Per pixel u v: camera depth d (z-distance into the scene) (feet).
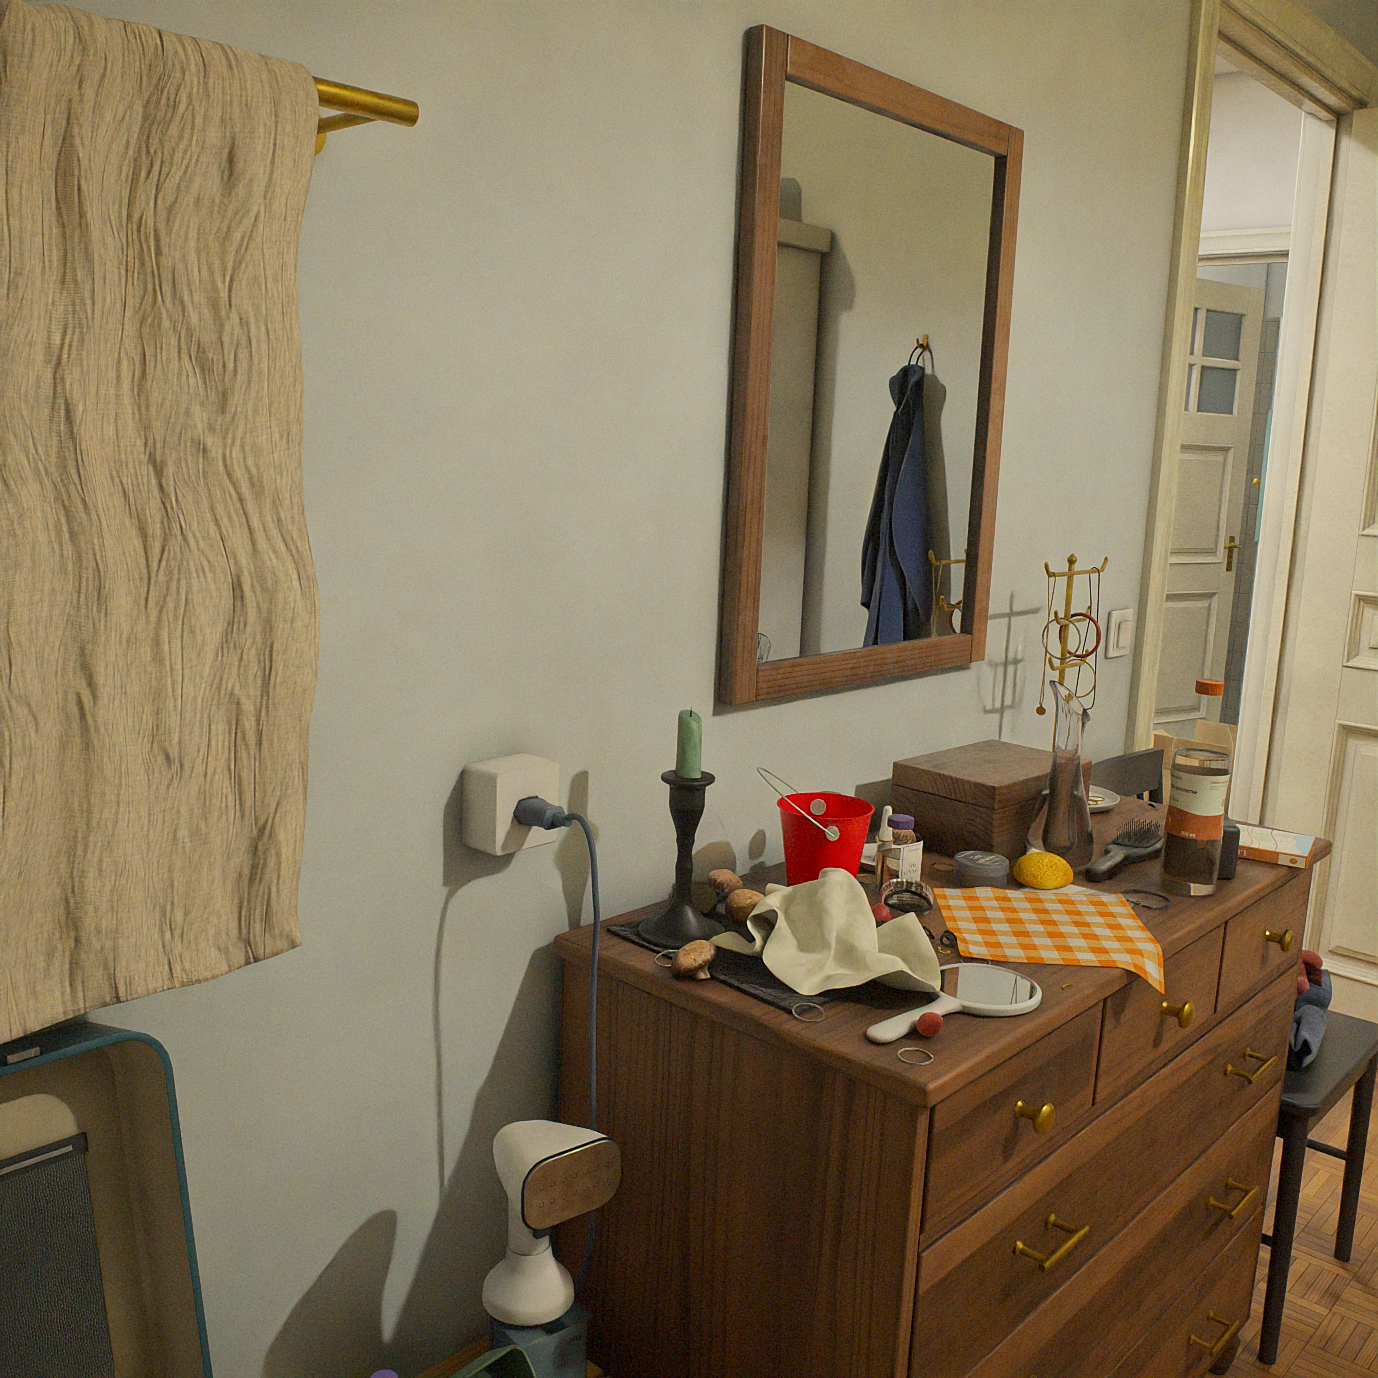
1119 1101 4.951
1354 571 10.131
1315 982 7.342
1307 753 10.515
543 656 4.620
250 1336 4.125
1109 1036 4.759
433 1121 4.561
